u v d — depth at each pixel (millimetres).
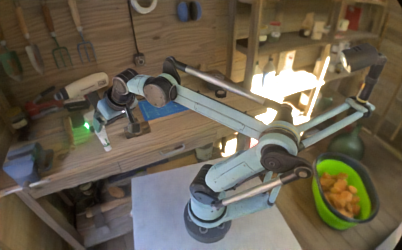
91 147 799
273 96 1319
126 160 836
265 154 318
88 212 1199
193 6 997
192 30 1132
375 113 1907
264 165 331
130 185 1422
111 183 1438
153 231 638
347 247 1177
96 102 836
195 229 597
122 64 1081
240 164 392
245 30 1325
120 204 1265
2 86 914
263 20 1334
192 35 1149
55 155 767
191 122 905
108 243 1289
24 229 834
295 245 580
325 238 1247
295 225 1341
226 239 611
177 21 1070
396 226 1209
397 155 1735
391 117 1754
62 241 1170
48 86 979
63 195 1386
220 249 588
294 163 298
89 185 1344
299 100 1888
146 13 985
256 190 357
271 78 1329
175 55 1176
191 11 1034
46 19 791
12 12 733
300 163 287
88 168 742
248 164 378
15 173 583
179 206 707
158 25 1042
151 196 742
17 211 833
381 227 1238
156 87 380
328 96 1932
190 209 592
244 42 1227
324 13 1513
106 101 508
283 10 1306
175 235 627
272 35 1167
